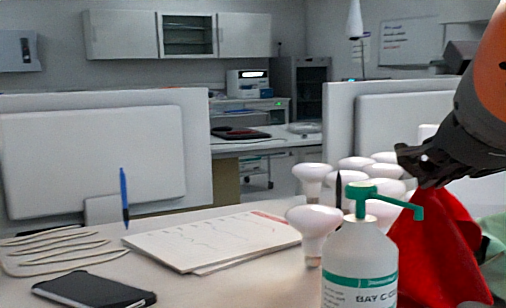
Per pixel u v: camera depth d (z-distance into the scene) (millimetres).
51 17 5715
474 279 607
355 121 1360
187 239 875
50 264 802
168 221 1013
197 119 1174
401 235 616
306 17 7134
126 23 5765
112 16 5683
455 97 428
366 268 519
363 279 521
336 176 973
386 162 1159
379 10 5974
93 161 1051
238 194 3279
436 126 902
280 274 749
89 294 670
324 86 1320
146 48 5921
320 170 1048
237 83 6468
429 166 560
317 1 6886
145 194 1117
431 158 512
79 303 644
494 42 333
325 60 6757
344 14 6481
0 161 984
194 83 6620
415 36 5575
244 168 4928
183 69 6517
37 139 994
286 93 6759
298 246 863
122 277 748
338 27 6611
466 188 902
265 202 1141
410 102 1402
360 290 525
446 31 5247
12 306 663
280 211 1069
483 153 449
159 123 1098
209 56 6283
